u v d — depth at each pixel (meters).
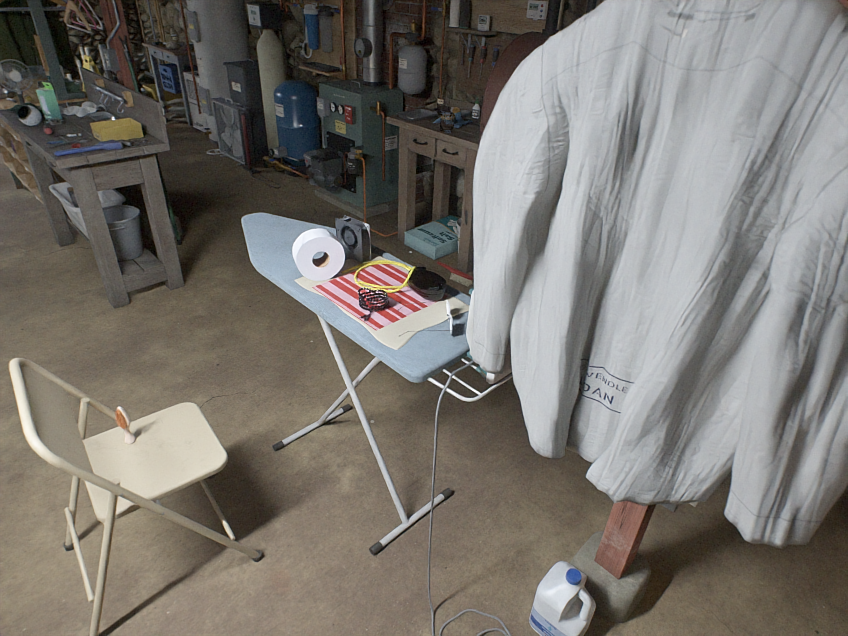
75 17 6.972
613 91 0.727
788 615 1.737
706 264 0.707
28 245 3.661
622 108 0.726
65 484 2.046
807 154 0.619
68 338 2.810
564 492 2.110
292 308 3.137
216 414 2.390
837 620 1.729
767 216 0.670
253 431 2.313
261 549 1.855
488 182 0.986
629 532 1.581
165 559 1.810
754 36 0.603
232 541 1.711
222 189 4.680
